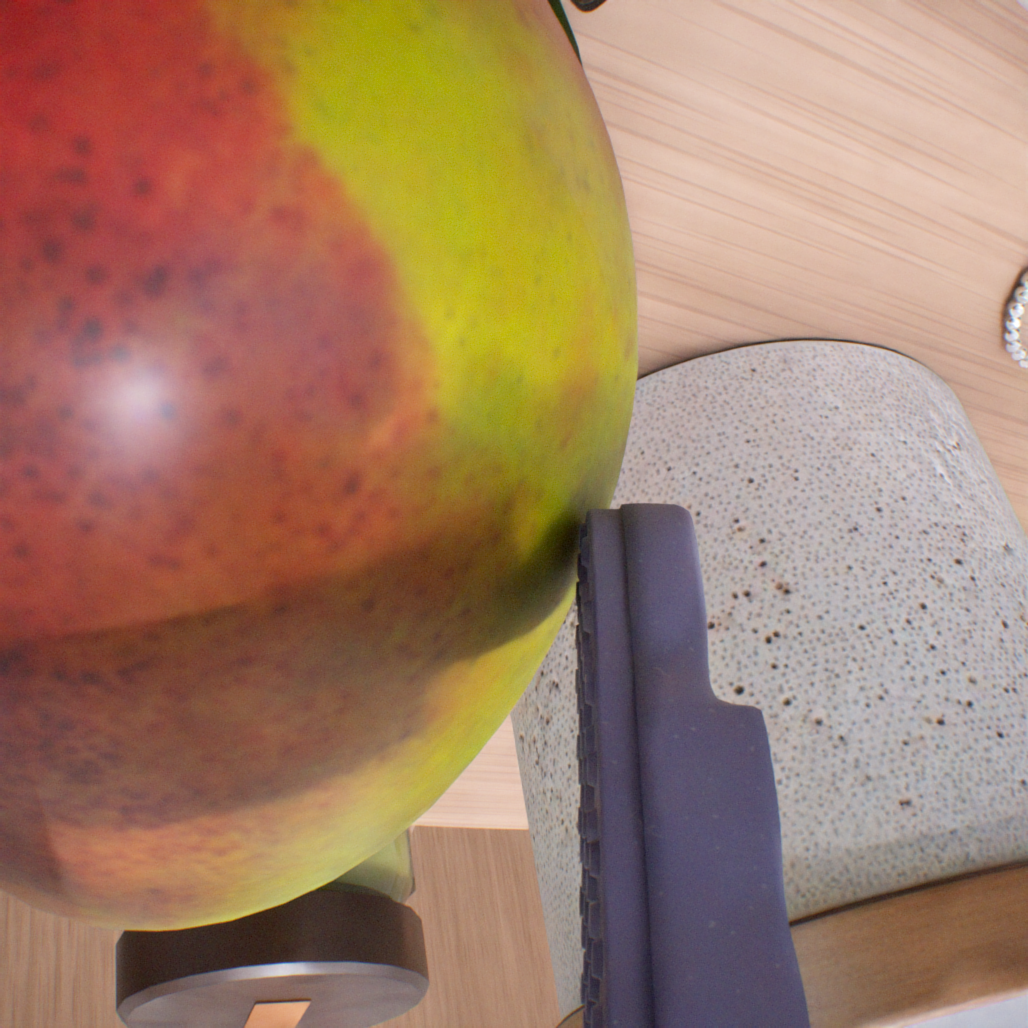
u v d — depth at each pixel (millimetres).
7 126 76
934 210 209
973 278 226
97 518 85
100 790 105
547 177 101
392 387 91
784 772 182
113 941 1277
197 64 80
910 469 216
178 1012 236
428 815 410
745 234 208
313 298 85
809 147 193
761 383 226
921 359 245
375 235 87
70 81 77
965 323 237
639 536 110
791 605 197
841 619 194
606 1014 77
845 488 210
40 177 77
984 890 163
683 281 215
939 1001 154
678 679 98
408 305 90
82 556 86
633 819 88
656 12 168
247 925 225
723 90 181
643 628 102
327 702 105
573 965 202
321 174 84
